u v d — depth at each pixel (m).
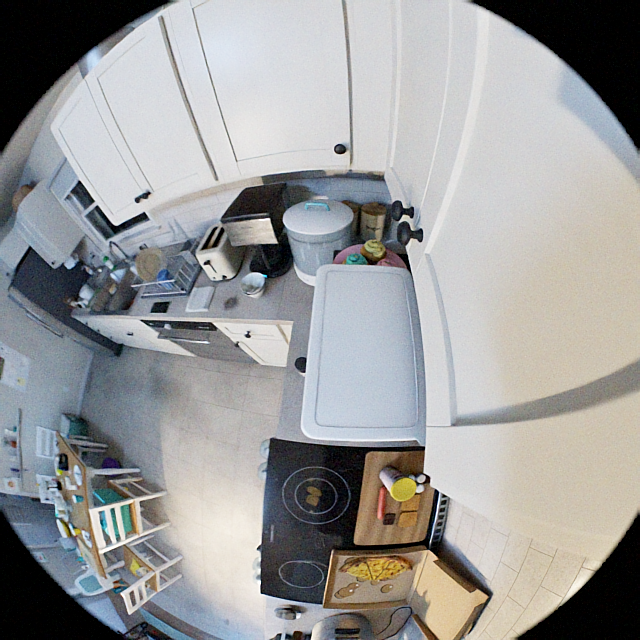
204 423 1.506
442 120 0.107
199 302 0.885
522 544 0.109
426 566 0.313
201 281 0.963
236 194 0.867
